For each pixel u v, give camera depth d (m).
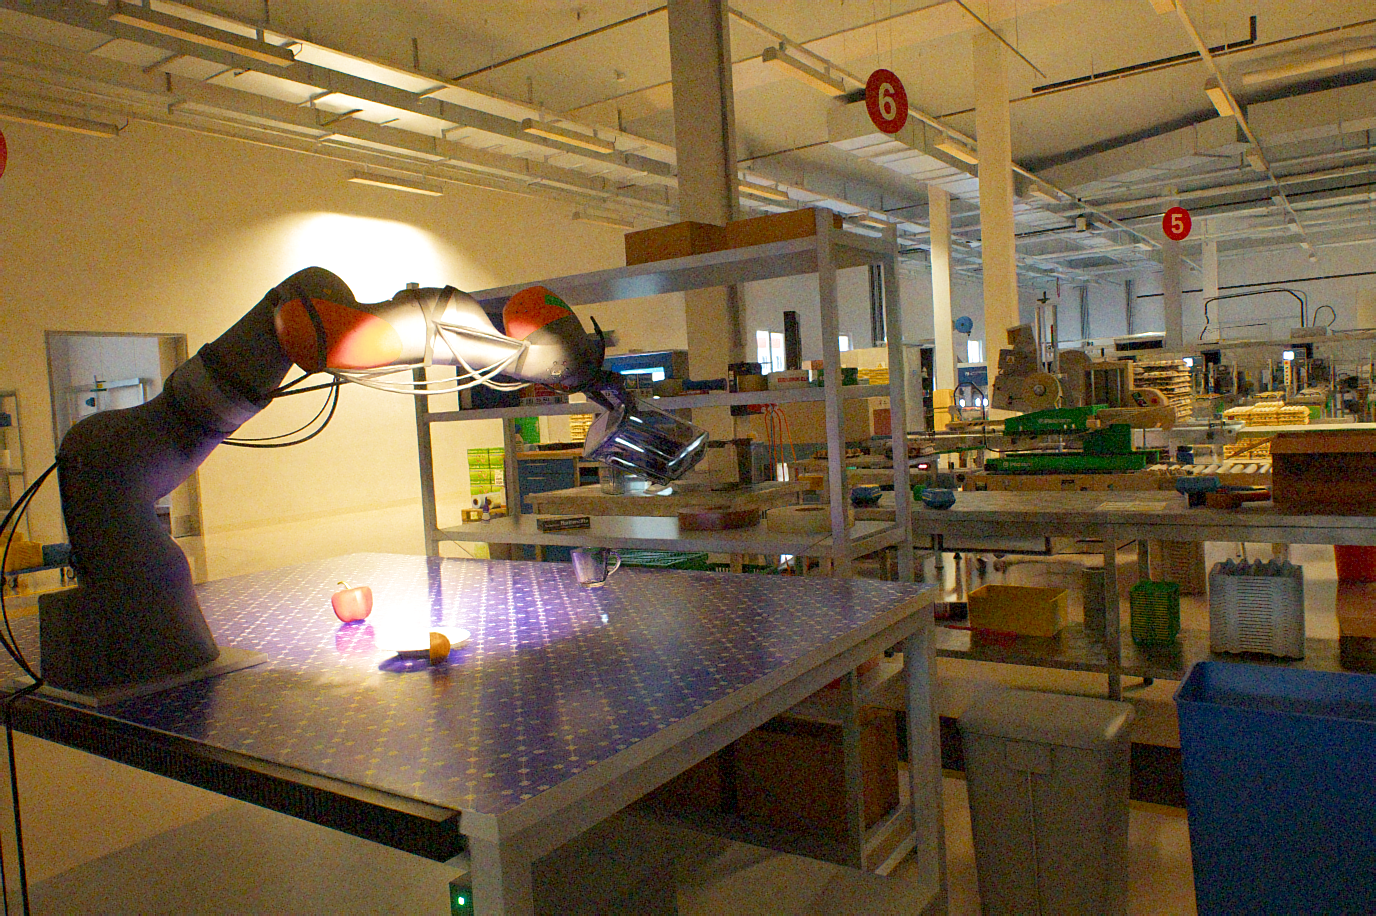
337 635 1.941
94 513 1.600
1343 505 3.362
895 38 12.300
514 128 13.980
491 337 1.698
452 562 2.821
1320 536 3.210
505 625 1.939
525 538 2.974
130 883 2.331
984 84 12.417
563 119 12.049
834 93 10.866
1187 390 9.271
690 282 2.871
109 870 2.408
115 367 16.870
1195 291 33.739
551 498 5.061
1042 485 6.494
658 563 5.015
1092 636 4.012
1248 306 36.373
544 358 1.748
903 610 1.925
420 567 2.763
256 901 2.204
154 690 1.592
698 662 1.577
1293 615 3.518
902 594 2.005
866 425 8.499
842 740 2.528
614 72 12.908
